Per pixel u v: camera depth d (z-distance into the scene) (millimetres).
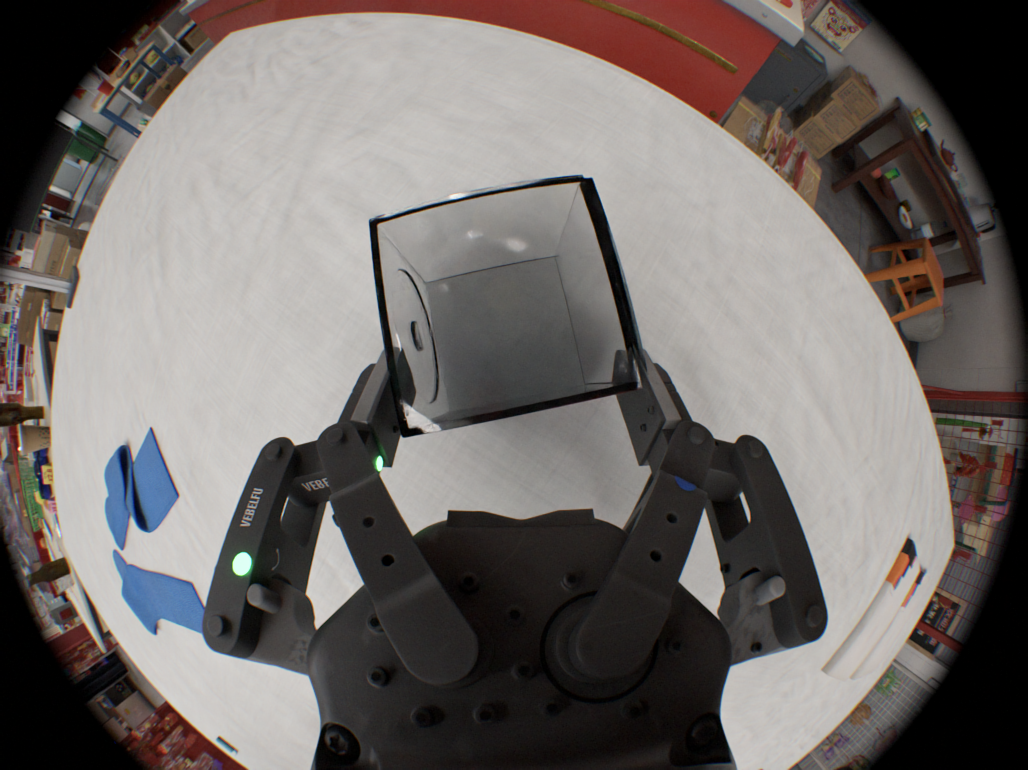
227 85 175
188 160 177
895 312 952
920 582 148
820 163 954
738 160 167
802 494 169
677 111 168
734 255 169
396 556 50
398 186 172
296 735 182
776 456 169
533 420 172
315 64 173
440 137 172
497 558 56
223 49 176
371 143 172
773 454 169
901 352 164
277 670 179
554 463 172
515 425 173
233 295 176
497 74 170
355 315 174
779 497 60
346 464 71
